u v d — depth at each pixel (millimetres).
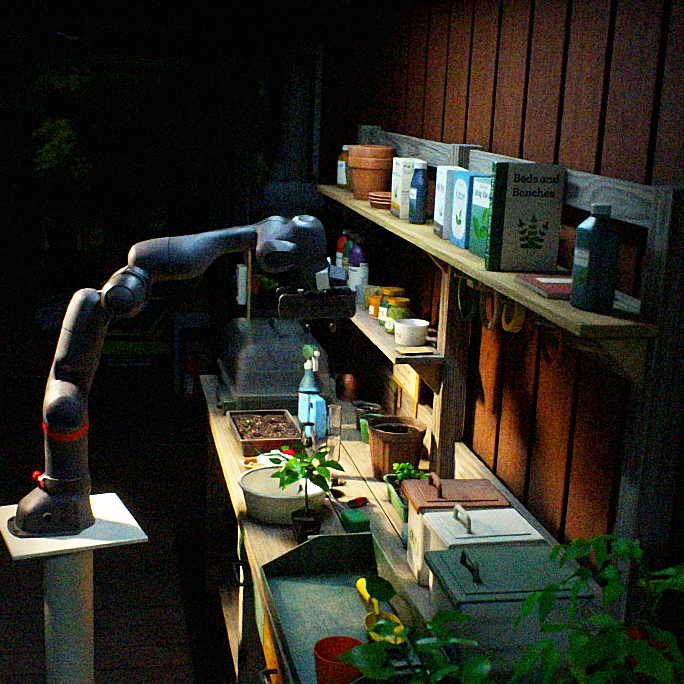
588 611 2190
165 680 3638
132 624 3997
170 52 13358
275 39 6611
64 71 22391
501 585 2015
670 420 1861
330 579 2457
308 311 2850
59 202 10712
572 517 2378
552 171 2245
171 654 3804
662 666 1519
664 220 1789
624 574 1934
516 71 2692
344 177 3914
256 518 2775
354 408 3537
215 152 10074
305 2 5010
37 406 6539
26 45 22203
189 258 2733
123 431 6157
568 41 2413
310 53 5332
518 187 2238
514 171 2228
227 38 9298
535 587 2013
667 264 1790
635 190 1951
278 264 2743
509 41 2738
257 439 3232
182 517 4992
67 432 2766
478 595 1977
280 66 6435
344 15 4665
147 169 24597
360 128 3959
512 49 2717
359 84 4384
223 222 9121
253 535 2685
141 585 4308
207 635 3944
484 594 1982
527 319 2504
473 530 2261
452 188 2680
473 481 2545
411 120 3633
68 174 11204
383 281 4015
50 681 2983
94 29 13001
